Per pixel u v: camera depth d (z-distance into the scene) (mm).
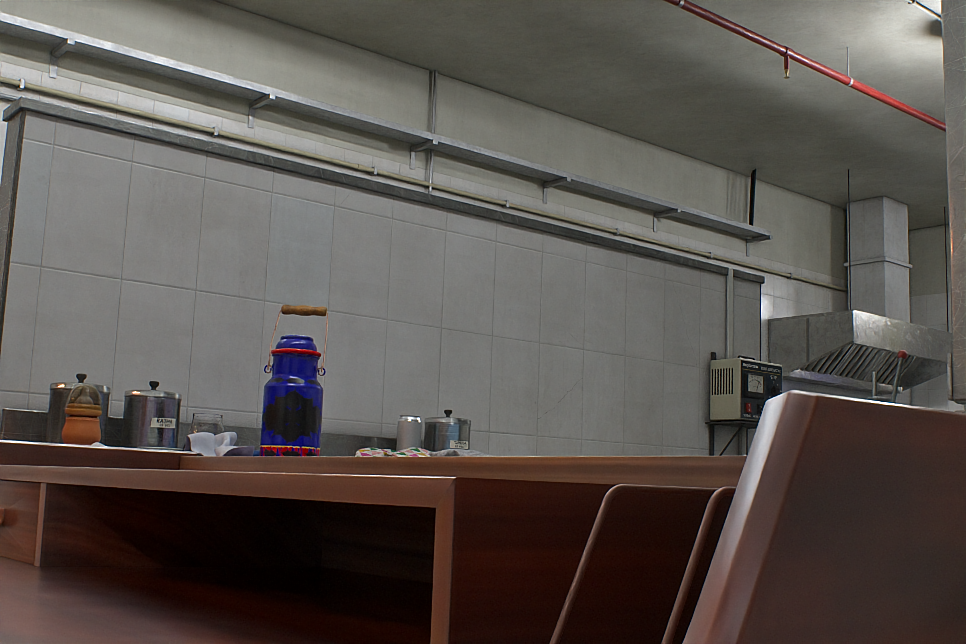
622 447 3853
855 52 6578
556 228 3729
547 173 7481
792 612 285
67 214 2694
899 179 9111
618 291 3910
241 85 6036
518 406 3567
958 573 337
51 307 2650
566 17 6274
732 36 6435
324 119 6541
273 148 6376
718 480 627
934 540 330
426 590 762
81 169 2727
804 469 294
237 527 903
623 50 6709
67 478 777
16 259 2607
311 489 512
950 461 340
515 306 3597
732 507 299
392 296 3292
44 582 694
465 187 7264
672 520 501
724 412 4088
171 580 753
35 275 2632
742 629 273
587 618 464
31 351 2610
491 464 786
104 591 659
